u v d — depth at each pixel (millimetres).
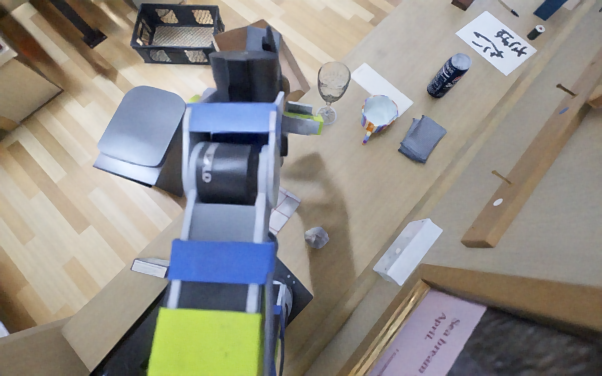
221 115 174
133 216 1508
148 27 1886
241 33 1551
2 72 1439
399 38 768
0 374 448
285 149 249
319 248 603
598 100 294
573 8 817
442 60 746
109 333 556
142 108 1227
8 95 1528
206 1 1953
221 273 157
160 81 1760
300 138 680
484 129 631
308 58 1808
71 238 1474
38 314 1367
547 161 325
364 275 558
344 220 621
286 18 1906
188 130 172
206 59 1739
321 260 596
